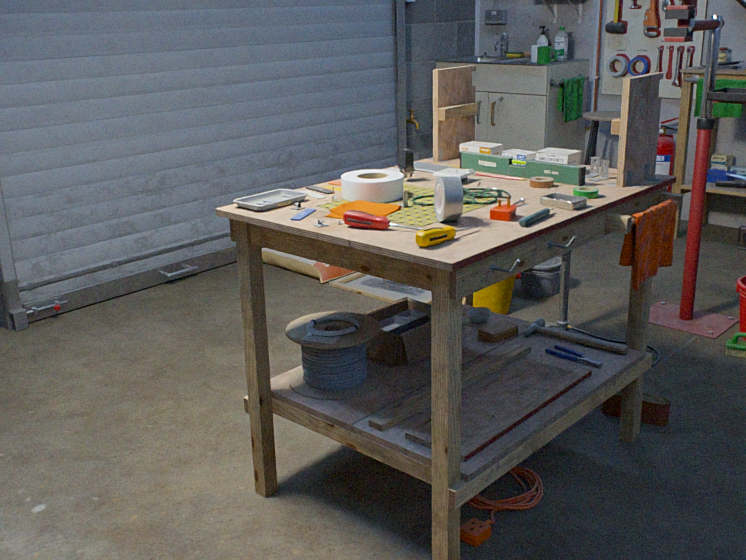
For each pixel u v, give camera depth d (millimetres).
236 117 4173
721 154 4614
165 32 3809
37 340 3372
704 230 4706
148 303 3758
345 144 4770
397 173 2119
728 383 2869
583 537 2074
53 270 3591
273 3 4228
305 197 2096
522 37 5351
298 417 2153
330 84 4616
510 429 1975
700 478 2314
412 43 5140
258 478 2266
